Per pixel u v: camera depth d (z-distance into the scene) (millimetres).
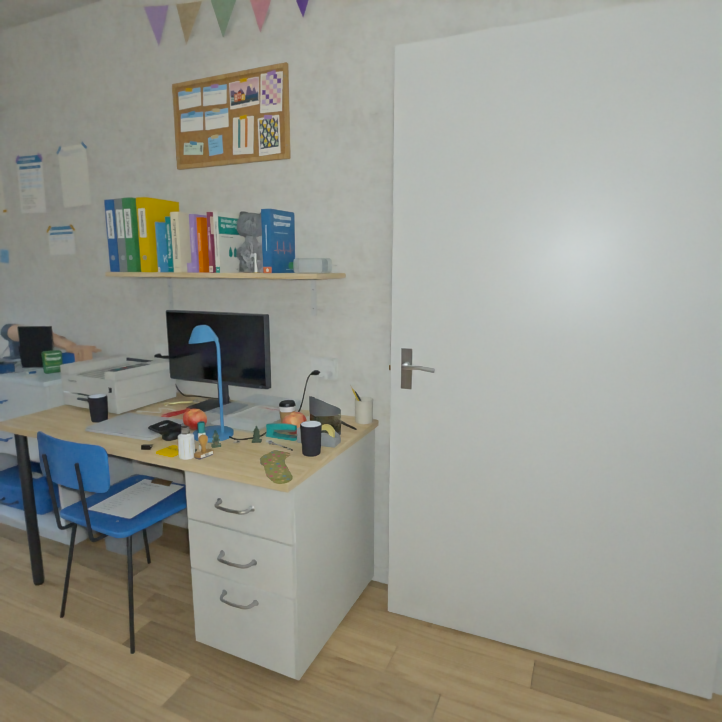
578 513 1685
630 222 1487
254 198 2191
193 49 2195
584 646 1752
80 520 1870
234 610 1714
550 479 1701
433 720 1559
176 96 2262
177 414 2164
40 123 2660
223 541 1682
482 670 1751
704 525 1546
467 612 1902
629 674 1709
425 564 1937
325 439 1790
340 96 1955
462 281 1704
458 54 1590
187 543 2548
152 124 2355
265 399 2345
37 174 2730
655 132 1427
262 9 2013
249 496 1602
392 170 1918
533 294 1624
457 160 1645
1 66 2711
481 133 1603
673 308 1482
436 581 1931
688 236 1438
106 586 2207
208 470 1615
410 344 1812
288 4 1981
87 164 2565
